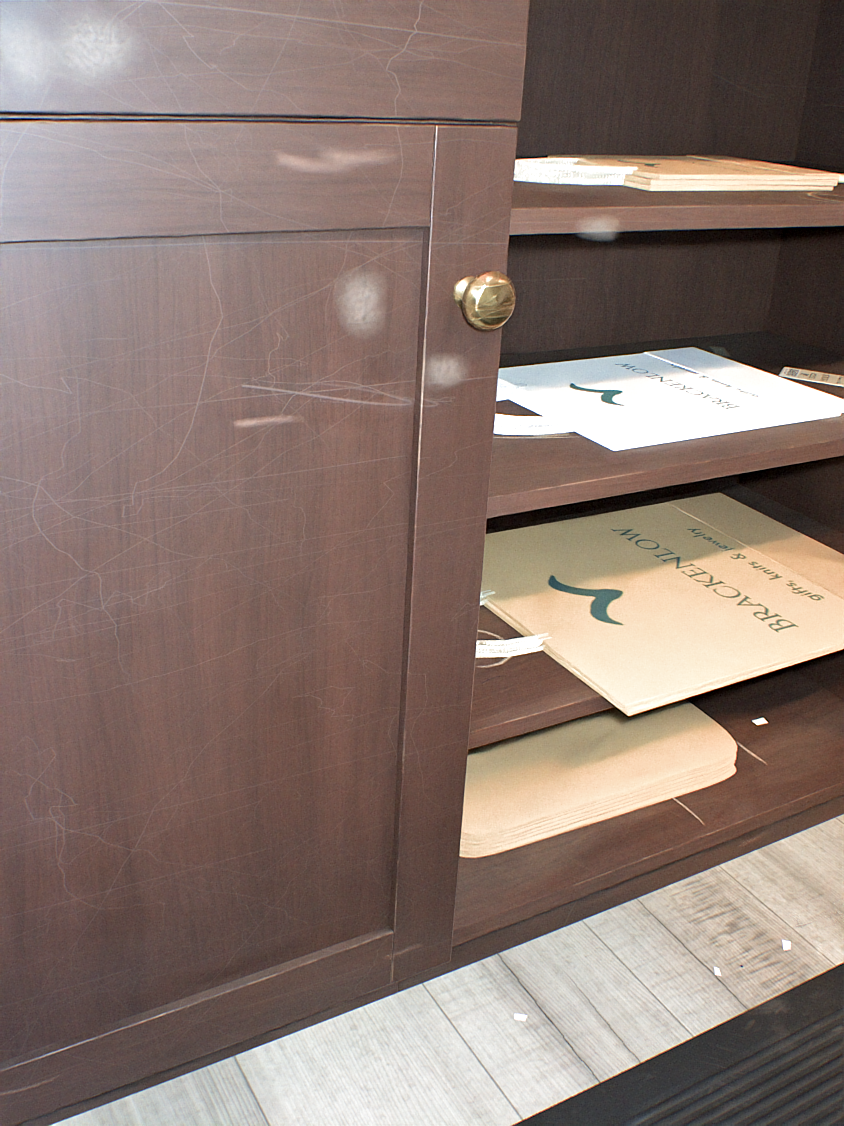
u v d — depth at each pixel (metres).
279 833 0.761
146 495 0.615
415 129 0.600
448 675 0.770
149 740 0.679
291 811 0.758
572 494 0.796
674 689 0.895
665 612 1.019
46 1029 0.727
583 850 1.013
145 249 0.561
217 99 0.542
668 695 0.891
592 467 0.824
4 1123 0.730
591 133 1.065
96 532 0.608
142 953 0.742
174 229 0.557
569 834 1.033
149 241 0.561
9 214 0.515
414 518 0.704
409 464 0.695
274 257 0.597
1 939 0.681
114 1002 0.747
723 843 1.155
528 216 0.687
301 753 0.743
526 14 0.605
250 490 0.646
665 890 1.128
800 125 1.192
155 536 0.627
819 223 0.813
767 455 0.884
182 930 0.752
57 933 0.701
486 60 0.604
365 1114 0.870
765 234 1.228
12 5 0.481
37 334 0.551
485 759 1.083
